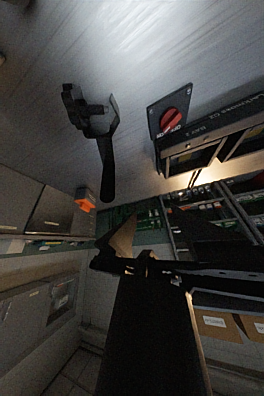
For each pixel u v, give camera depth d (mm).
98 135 102
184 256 1529
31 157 161
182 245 1603
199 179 269
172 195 1697
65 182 233
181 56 81
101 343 1485
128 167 205
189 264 67
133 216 145
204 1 61
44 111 108
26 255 1262
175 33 71
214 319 932
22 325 902
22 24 63
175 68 87
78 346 1575
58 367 1268
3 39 67
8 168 919
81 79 89
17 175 974
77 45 73
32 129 123
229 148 140
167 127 115
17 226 889
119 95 102
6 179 888
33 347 923
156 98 106
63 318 1242
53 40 70
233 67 89
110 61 81
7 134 125
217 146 132
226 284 53
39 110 106
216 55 82
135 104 110
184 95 100
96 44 73
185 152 136
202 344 1097
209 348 1065
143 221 1888
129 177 237
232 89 103
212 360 1023
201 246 56
